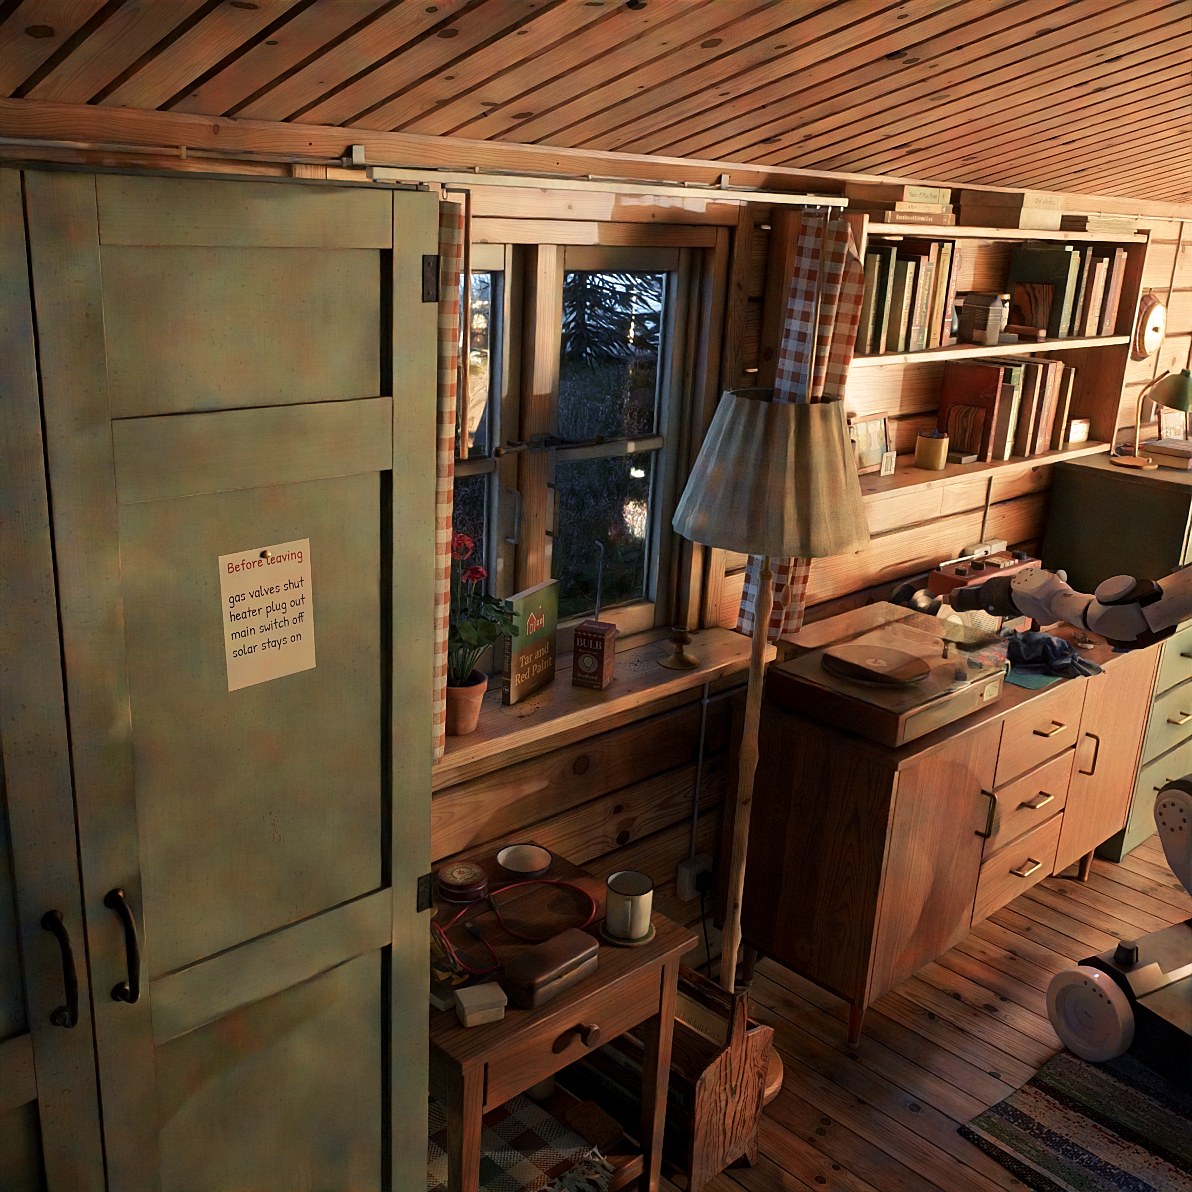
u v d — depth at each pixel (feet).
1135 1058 9.072
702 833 9.217
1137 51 6.443
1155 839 12.384
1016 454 10.041
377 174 5.143
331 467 4.326
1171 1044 8.593
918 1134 8.234
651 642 8.247
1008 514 11.347
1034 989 9.856
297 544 4.336
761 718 8.800
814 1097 8.525
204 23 4.293
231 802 4.416
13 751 3.788
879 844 8.251
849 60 5.841
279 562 4.303
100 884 4.107
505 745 6.723
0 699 3.720
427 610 4.789
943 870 8.948
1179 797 8.822
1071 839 10.561
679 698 8.617
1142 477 11.034
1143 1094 8.699
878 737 8.165
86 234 3.556
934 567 10.645
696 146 7.026
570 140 6.500
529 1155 7.027
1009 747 9.208
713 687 8.861
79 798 3.978
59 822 3.951
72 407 3.651
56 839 3.958
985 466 9.520
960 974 10.002
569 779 8.020
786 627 7.988
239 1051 4.724
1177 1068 8.573
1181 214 12.248
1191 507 10.838
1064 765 10.039
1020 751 9.365
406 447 4.526
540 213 6.636
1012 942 10.483
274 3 4.215
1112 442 10.834
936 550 10.593
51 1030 4.117
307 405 4.198
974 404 9.667
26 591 3.693
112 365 3.729
